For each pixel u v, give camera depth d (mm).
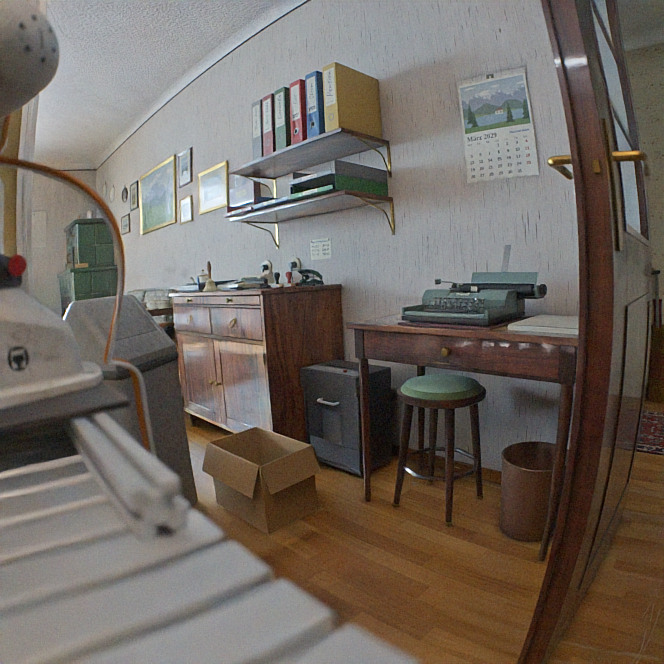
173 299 2471
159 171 3491
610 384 566
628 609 816
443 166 1665
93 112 3293
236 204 2624
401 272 1902
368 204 1939
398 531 1415
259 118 1980
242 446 1726
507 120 1426
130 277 4307
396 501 1576
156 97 3294
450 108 1585
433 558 1240
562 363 1037
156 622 141
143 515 198
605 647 720
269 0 2047
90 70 2489
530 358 1102
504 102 1415
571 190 1319
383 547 1327
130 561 178
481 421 1721
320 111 1710
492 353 1183
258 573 177
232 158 2691
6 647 109
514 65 1346
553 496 1092
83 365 445
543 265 1447
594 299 561
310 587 1140
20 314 341
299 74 2149
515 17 1278
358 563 1249
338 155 1985
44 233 4622
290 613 150
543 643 654
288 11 2125
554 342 1027
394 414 2048
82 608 138
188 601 154
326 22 1945
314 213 2159
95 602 143
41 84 299
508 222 1515
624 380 668
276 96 1870
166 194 3426
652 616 768
